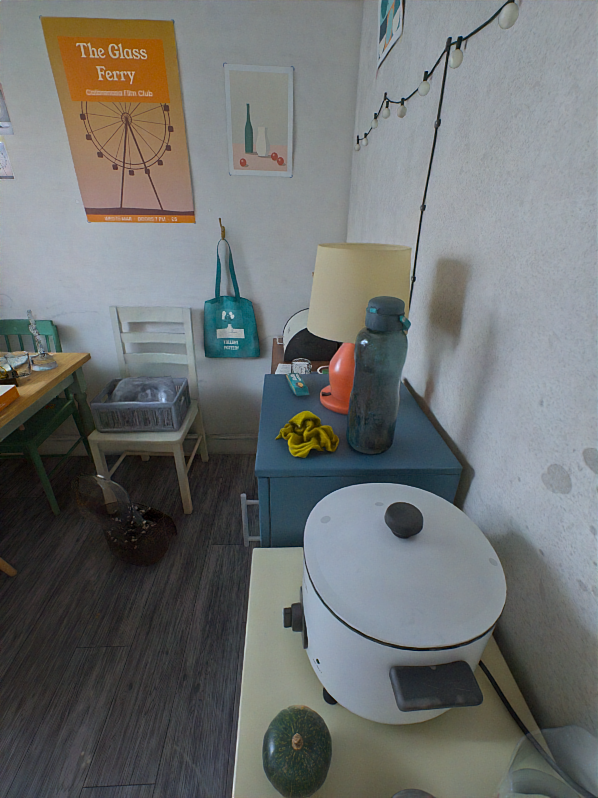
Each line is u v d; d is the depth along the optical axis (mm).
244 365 2069
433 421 765
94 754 1038
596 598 369
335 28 1426
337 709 434
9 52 1419
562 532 413
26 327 1850
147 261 1792
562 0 410
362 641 348
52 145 1561
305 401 793
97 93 1484
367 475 598
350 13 1408
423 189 813
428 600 357
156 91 1487
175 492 2005
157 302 1886
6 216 1677
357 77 1498
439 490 617
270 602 551
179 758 1033
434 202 755
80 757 1032
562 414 412
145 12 1383
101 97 1491
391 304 510
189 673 1223
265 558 621
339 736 411
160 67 1453
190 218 1707
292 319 1846
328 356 1657
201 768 1016
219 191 1666
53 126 1531
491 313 551
